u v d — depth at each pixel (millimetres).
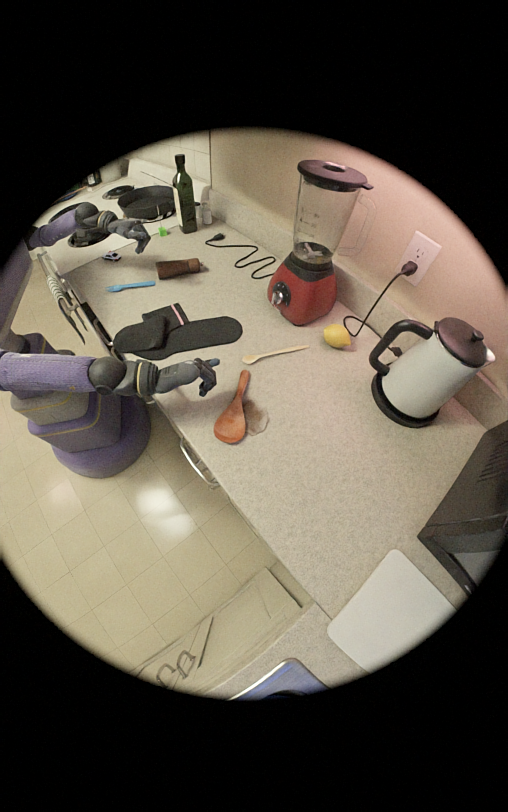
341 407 591
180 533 1269
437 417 592
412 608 401
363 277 659
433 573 438
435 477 525
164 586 1154
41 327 1840
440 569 440
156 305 712
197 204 869
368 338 693
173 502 1334
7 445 1409
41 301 1975
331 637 382
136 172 1100
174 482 1381
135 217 904
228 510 1331
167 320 680
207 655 608
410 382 501
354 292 689
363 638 380
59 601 1069
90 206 564
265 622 549
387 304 630
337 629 388
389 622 392
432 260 490
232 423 555
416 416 548
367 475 522
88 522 1260
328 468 526
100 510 1292
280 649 380
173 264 732
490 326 467
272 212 755
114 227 586
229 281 770
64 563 1158
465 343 406
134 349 628
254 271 789
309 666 367
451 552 386
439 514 451
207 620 960
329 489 507
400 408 552
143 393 449
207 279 771
